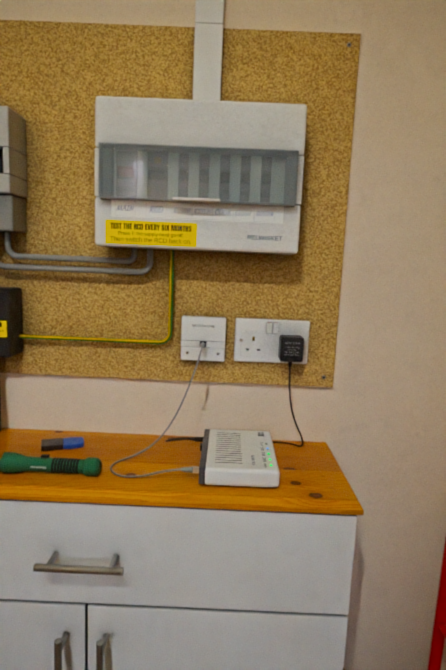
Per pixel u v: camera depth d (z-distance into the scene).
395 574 1.041
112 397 0.988
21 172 0.886
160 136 0.816
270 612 0.784
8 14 0.880
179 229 0.839
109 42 0.874
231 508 0.746
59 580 0.775
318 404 0.985
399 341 0.963
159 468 0.835
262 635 0.786
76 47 0.876
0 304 0.886
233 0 0.872
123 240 0.843
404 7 0.870
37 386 0.986
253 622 0.782
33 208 0.921
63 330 0.956
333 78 0.879
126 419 0.995
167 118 0.811
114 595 0.778
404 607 1.053
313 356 0.958
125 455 0.884
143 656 0.794
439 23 0.874
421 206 0.923
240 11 0.875
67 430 1.000
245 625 0.783
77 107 0.892
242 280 0.937
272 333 0.943
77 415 0.995
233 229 0.838
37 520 0.759
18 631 0.790
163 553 0.766
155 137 0.816
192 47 0.874
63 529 0.761
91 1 0.875
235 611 0.783
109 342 0.958
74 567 0.726
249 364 0.962
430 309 0.953
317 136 0.894
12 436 0.954
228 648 0.790
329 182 0.907
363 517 1.022
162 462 0.860
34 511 0.757
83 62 0.880
